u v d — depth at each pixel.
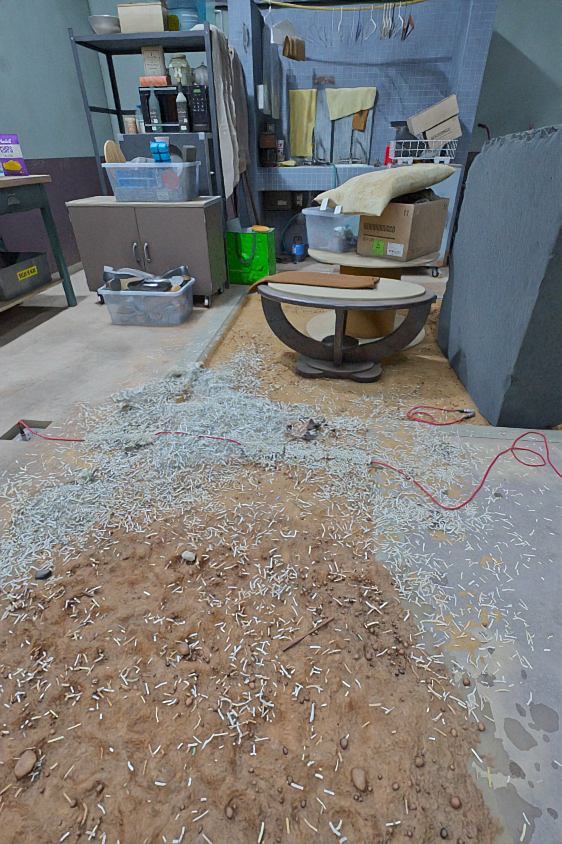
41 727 0.888
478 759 0.844
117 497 1.478
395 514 1.407
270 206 4.379
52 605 1.113
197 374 2.264
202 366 2.408
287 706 0.921
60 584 1.170
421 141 3.384
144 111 3.095
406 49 3.721
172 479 1.532
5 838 0.746
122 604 1.115
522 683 0.963
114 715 0.909
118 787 0.797
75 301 3.293
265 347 2.662
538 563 1.238
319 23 3.703
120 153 2.997
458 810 0.777
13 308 3.273
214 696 0.942
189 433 1.686
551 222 1.451
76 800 0.787
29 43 3.407
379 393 2.178
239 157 3.293
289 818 0.758
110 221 2.951
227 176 3.210
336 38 3.743
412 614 1.106
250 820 0.766
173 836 0.743
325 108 4.007
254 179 4.032
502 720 0.901
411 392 2.177
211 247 3.041
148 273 3.042
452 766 0.830
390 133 4.068
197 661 0.998
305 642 1.038
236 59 3.490
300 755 0.839
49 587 1.165
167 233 2.945
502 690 0.948
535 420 1.817
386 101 3.938
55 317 3.088
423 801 0.788
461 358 2.263
